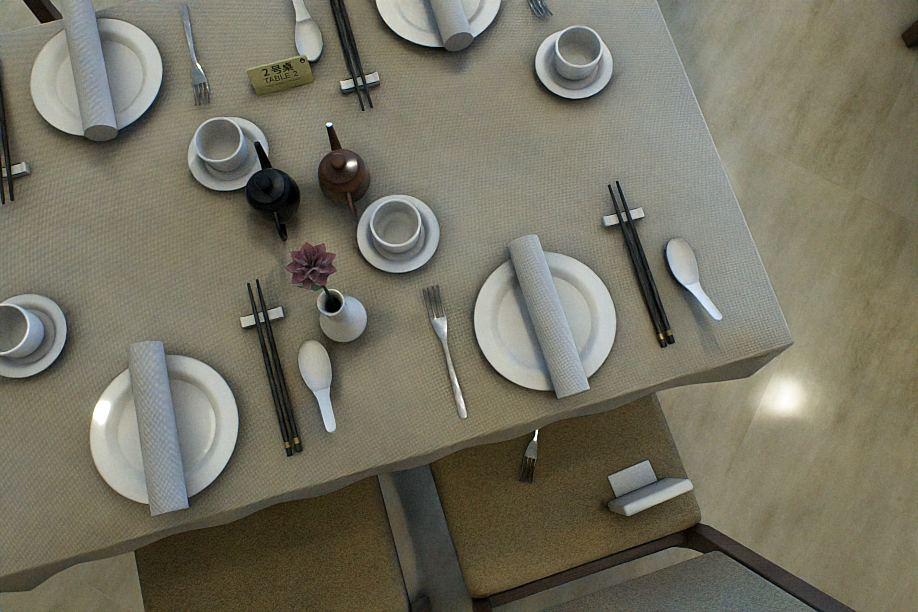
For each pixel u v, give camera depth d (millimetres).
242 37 1060
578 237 989
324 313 829
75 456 918
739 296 971
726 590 918
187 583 1158
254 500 907
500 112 1033
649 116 1032
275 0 1074
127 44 1044
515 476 1199
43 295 967
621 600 990
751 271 979
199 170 992
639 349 953
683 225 994
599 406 1011
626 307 967
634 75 1048
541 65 1032
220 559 1167
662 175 1011
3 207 996
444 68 1049
